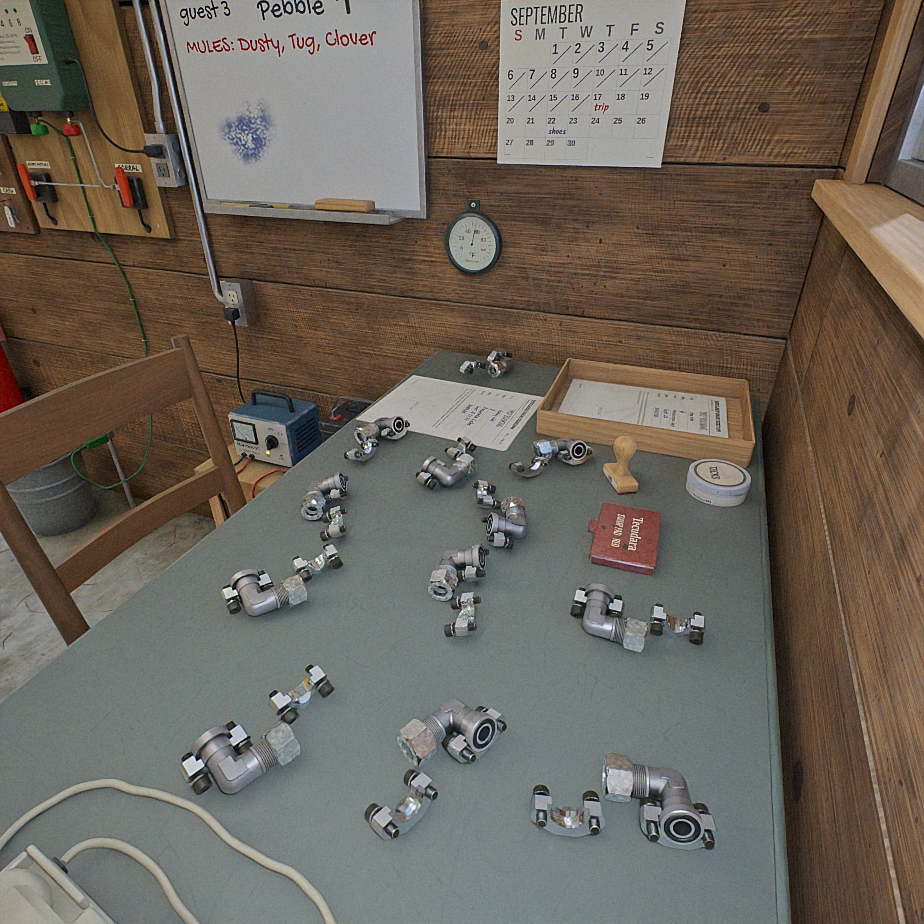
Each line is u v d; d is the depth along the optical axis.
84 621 0.857
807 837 0.466
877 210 0.540
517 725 0.518
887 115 0.689
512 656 0.584
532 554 0.717
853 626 0.460
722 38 0.911
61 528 1.955
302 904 0.402
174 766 0.487
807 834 0.467
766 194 0.985
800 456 0.776
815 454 0.700
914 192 0.595
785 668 0.636
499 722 0.495
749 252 1.035
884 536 0.435
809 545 0.642
